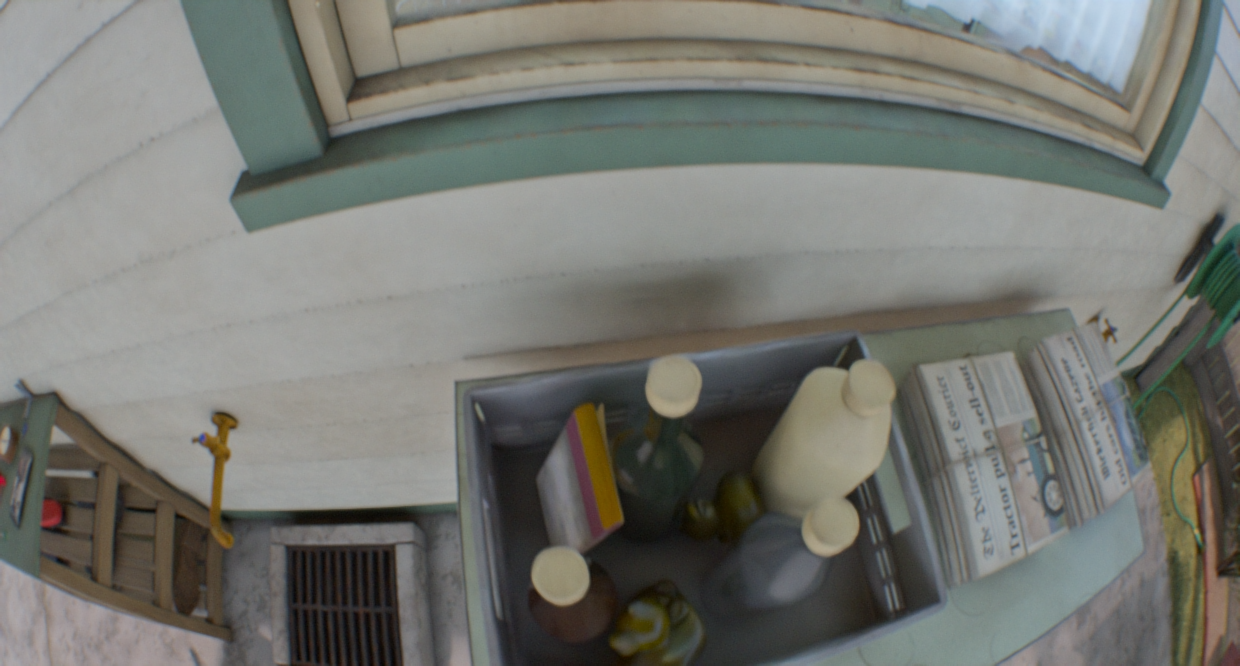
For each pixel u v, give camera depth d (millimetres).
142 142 338
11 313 420
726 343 818
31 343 500
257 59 316
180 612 993
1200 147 406
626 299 692
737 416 663
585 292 673
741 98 448
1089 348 618
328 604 1125
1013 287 775
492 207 535
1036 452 563
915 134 443
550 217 556
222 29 279
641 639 396
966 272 728
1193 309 1067
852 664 519
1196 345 1433
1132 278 806
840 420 423
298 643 1108
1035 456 561
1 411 580
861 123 440
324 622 1112
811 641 525
